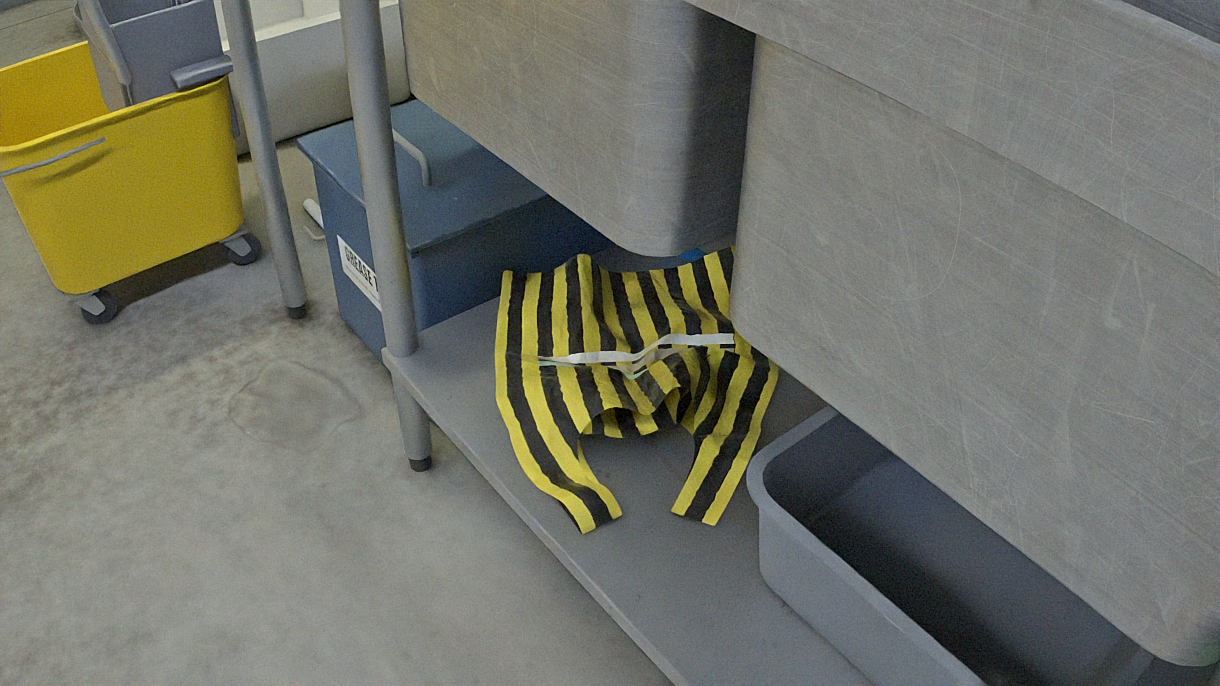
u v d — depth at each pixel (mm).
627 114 619
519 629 1113
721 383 1096
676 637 863
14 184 1263
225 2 1163
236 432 1338
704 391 1056
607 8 585
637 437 1059
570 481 1000
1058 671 830
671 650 852
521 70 702
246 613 1107
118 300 1562
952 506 987
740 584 911
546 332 1173
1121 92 290
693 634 866
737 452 1022
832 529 961
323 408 1384
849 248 506
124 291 1582
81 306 1460
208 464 1288
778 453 859
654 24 564
